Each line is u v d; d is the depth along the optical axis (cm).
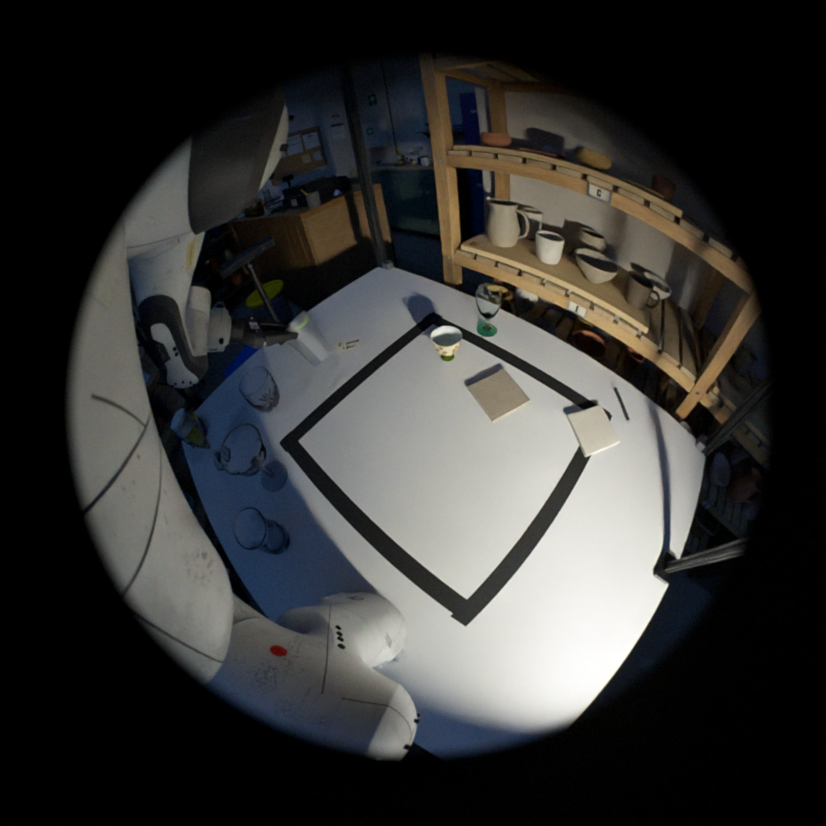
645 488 44.1
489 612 37.3
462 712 24.1
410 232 284.1
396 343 73.7
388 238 175.6
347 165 264.9
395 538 46.9
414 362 69.3
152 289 15.6
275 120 5.5
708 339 51.4
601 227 68.1
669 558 32.5
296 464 56.9
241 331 47.9
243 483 55.1
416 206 240.2
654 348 52.3
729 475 49.2
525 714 21.4
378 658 26.9
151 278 14.6
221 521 49.6
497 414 57.8
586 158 34.0
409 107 169.8
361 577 43.0
